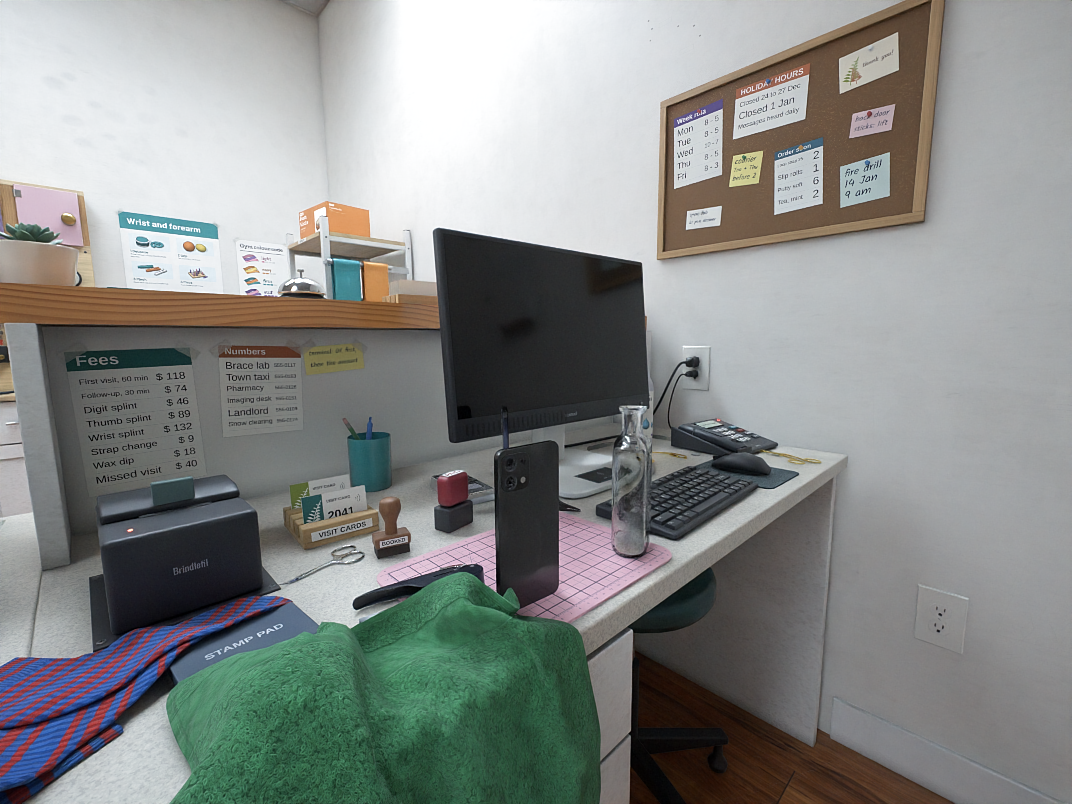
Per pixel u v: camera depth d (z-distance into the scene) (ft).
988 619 3.167
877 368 3.474
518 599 1.512
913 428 3.356
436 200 7.303
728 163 4.073
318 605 1.573
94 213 7.702
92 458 2.187
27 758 0.963
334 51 9.316
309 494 2.287
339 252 8.299
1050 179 2.783
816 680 3.756
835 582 3.811
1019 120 2.849
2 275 2.075
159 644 1.277
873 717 3.671
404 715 1.074
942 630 3.333
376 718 1.027
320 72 9.863
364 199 9.007
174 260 8.453
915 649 3.472
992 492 3.093
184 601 1.500
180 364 2.384
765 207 3.894
